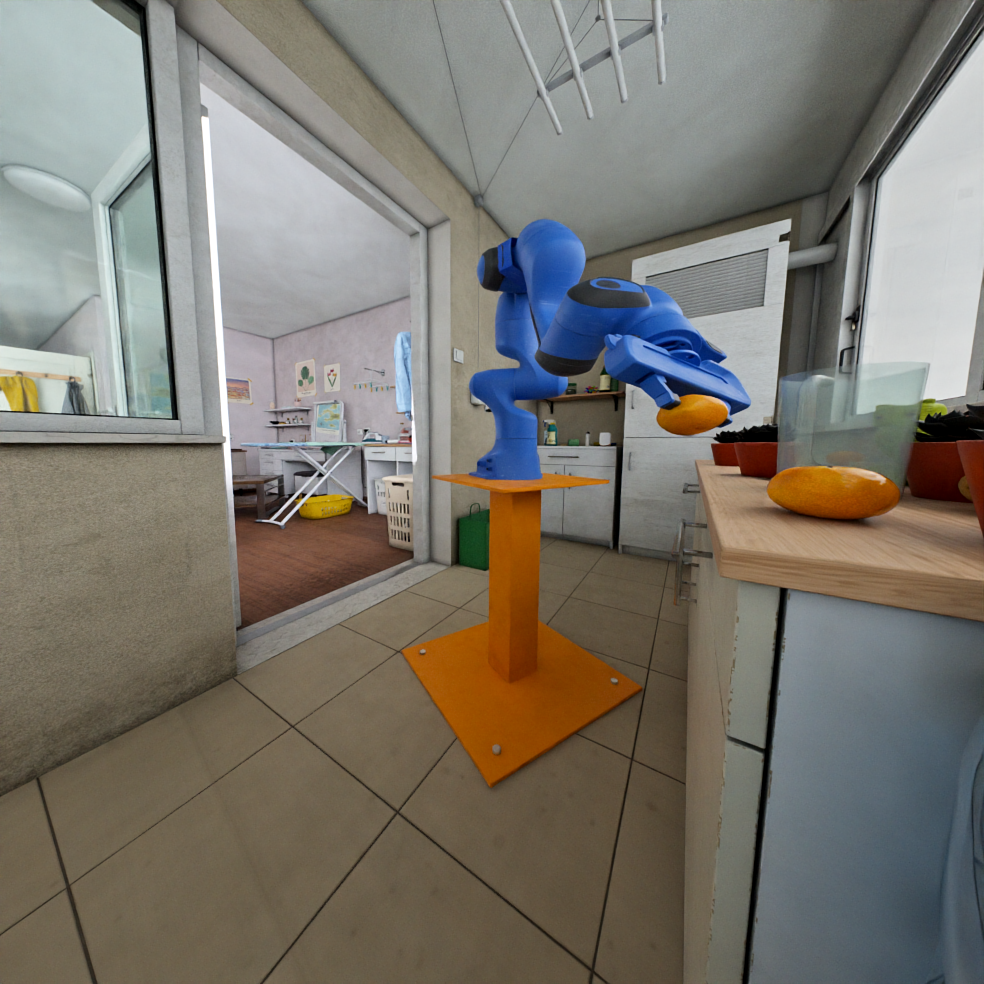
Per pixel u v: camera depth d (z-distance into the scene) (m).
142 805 0.605
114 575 0.728
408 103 1.282
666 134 1.407
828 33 1.060
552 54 1.119
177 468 0.807
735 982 0.204
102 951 0.432
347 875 0.509
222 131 1.537
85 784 0.642
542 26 1.044
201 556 0.857
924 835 0.156
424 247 1.678
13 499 0.613
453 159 1.534
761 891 0.192
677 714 0.812
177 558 0.817
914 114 1.053
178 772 0.666
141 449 0.752
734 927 0.202
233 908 0.472
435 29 1.052
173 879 0.503
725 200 1.788
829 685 0.170
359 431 3.797
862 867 0.168
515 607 0.889
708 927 0.214
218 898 0.482
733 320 1.610
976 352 0.724
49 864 0.521
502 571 0.902
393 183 1.396
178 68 0.873
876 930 0.167
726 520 0.237
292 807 0.603
